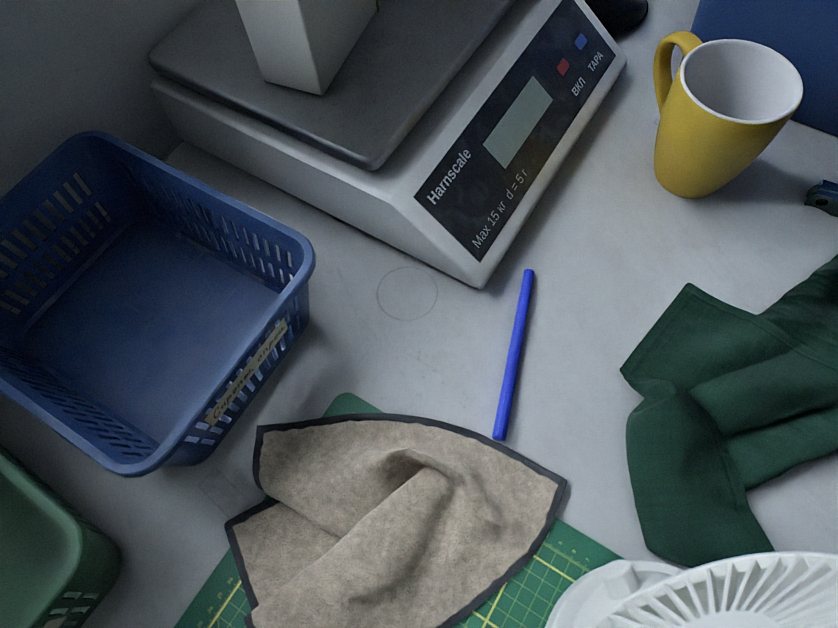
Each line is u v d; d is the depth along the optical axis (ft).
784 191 1.641
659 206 1.635
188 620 1.200
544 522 1.249
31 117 1.491
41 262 1.494
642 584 0.988
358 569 1.171
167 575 1.250
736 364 1.371
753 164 1.689
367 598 1.159
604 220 1.621
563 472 1.315
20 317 1.503
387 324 1.502
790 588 0.760
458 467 1.255
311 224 1.655
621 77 1.869
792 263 1.535
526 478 1.303
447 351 1.461
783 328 1.413
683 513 1.229
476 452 1.332
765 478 1.255
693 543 1.196
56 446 1.390
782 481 1.286
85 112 1.616
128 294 1.559
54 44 1.455
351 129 1.354
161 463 1.080
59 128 1.571
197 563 1.259
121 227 1.654
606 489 1.294
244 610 1.204
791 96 1.371
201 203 1.405
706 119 1.344
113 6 1.543
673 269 1.541
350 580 1.165
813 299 1.445
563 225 1.619
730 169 1.460
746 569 0.885
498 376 1.425
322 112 1.383
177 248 1.621
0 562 1.263
